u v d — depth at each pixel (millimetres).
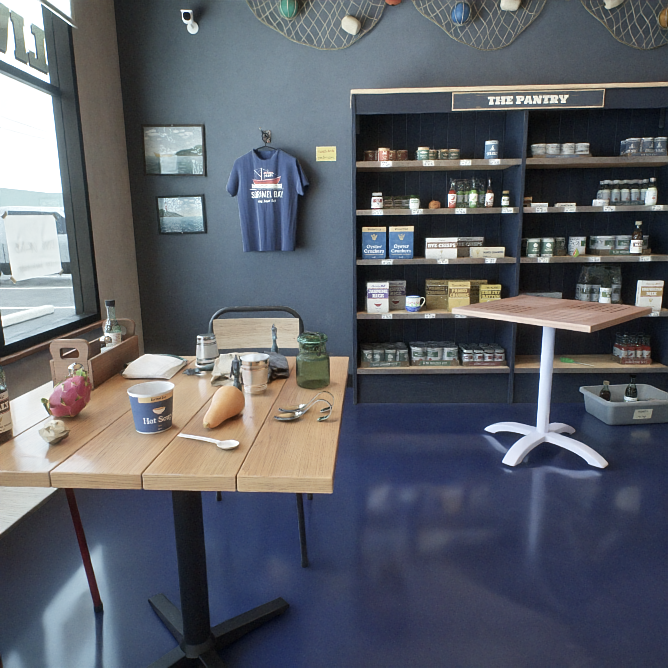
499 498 2210
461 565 1779
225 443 972
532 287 3568
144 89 3410
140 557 1848
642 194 3272
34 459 924
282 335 2077
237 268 3621
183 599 1337
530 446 2548
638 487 2285
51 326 2655
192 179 3513
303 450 945
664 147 3103
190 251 3608
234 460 909
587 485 2309
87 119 2965
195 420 1101
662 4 3215
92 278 3013
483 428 2972
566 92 2976
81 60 2903
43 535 1990
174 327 3719
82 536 1526
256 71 3366
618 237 3286
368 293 3303
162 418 1033
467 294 3275
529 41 3280
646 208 3096
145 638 1481
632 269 3523
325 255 3584
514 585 1677
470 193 3176
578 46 3276
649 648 1421
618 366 3329
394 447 2735
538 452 2650
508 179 3325
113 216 3284
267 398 1236
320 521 2057
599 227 3476
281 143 3448
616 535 1937
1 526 1237
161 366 1445
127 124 3456
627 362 3367
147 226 3584
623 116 3336
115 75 3328
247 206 3417
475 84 3339
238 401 1094
